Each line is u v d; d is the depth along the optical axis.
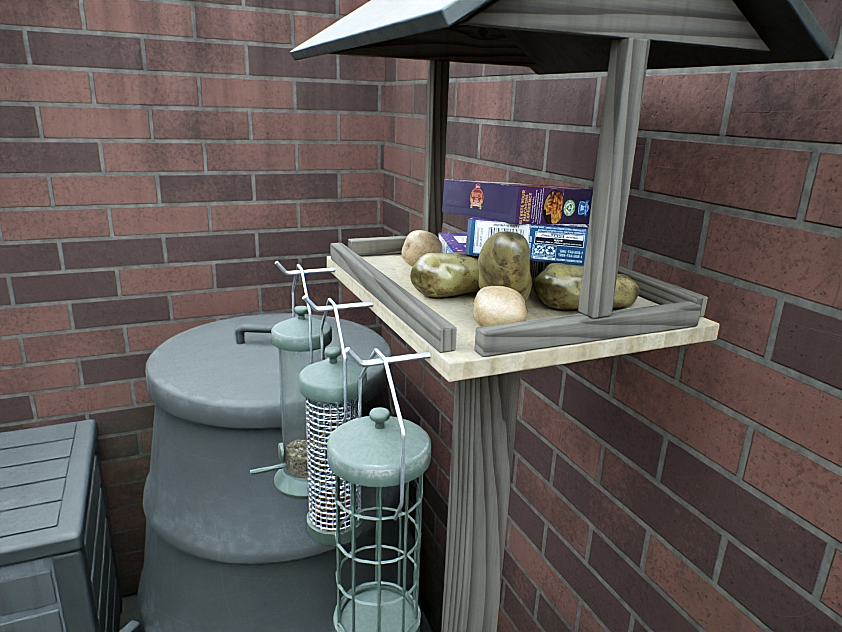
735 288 0.690
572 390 0.991
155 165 1.459
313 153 1.597
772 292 0.649
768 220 0.645
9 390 1.487
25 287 1.431
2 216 1.370
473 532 0.789
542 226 0.619
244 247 1.602
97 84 1.363
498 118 1.113
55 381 1.522
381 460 0.505
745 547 0.714
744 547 0.715
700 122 0.711
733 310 0.696
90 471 1.362
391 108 1.584
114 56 1.359
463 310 0.624
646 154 0.793
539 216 0.629
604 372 0.913
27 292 1.436
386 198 1.685
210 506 1.142
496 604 0.850
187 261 1.557
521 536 1.191
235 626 1.178
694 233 0.735
